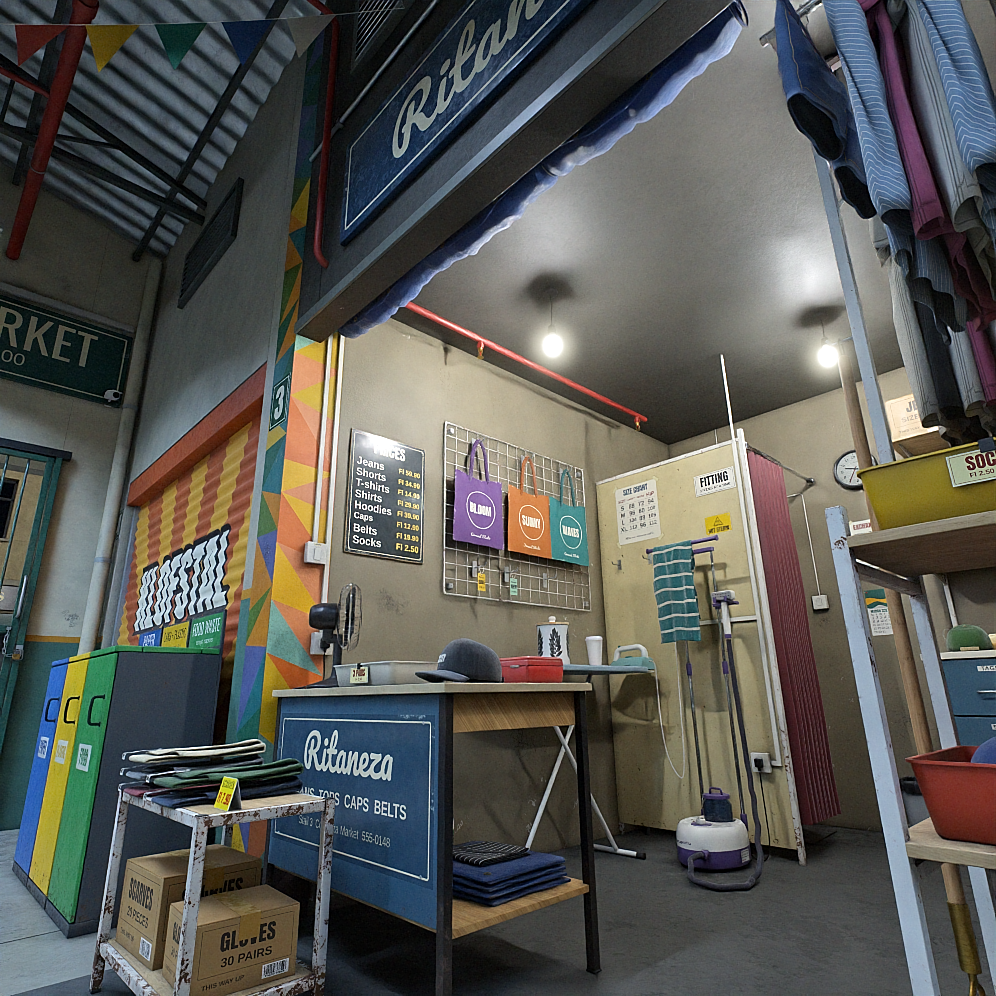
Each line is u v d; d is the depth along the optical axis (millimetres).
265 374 2978
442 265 2406
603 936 2008
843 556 954
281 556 2488
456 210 2089
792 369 3773
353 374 2945
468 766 2874
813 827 3545
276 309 3031
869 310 3199
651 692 3495
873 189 1000
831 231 1465
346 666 2010
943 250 1107
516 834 2974
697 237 2664
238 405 3179
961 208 980
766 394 4085
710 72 1955
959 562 1080
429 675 1803
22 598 4094
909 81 1089
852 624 927
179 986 1290
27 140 3856
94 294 4969
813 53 1313
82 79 4042
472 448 3282
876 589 3639
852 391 1361
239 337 3376
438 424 3247
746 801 3007
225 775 1593
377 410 2993
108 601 4390
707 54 1626
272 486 2628
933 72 990
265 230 3414
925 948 793
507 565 3355
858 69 1055
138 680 2383
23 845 2859
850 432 3918
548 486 3751
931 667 1159
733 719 3030
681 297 3066
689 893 2421
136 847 2257
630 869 2766
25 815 2960
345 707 1950
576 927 2089
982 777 814
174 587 3605
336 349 2909
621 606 3756
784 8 1243
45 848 2537
